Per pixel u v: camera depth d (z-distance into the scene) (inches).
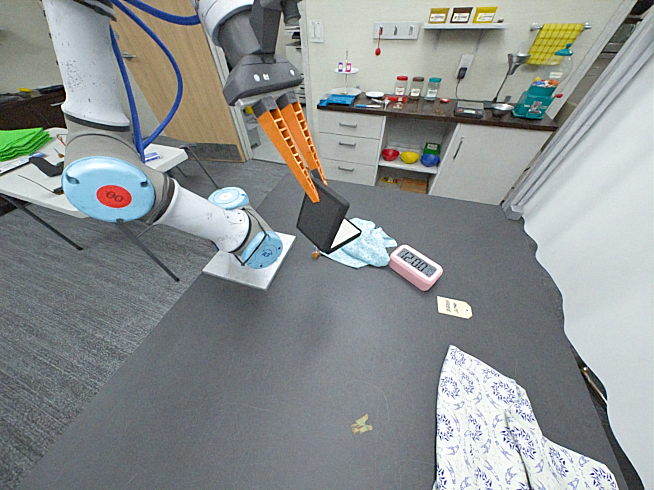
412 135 72.38
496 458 13.83
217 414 15.77
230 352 18.62
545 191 26.68
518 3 46.83
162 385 17.06
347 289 22.61
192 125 92.98
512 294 21.92
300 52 135.52
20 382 43.10
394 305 21.32
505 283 22.80
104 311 53.11
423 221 29.58
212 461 14.13
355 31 58.86
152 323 50.86
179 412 15.89
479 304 21.24
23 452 36.18
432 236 27.62
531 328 19.59
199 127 93.24
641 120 17.58
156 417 15.71
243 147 100.40
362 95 65.78
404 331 19.59
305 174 10.92
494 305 21.15
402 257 23.23
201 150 101.51
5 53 79.74
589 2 43.88
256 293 22.47
